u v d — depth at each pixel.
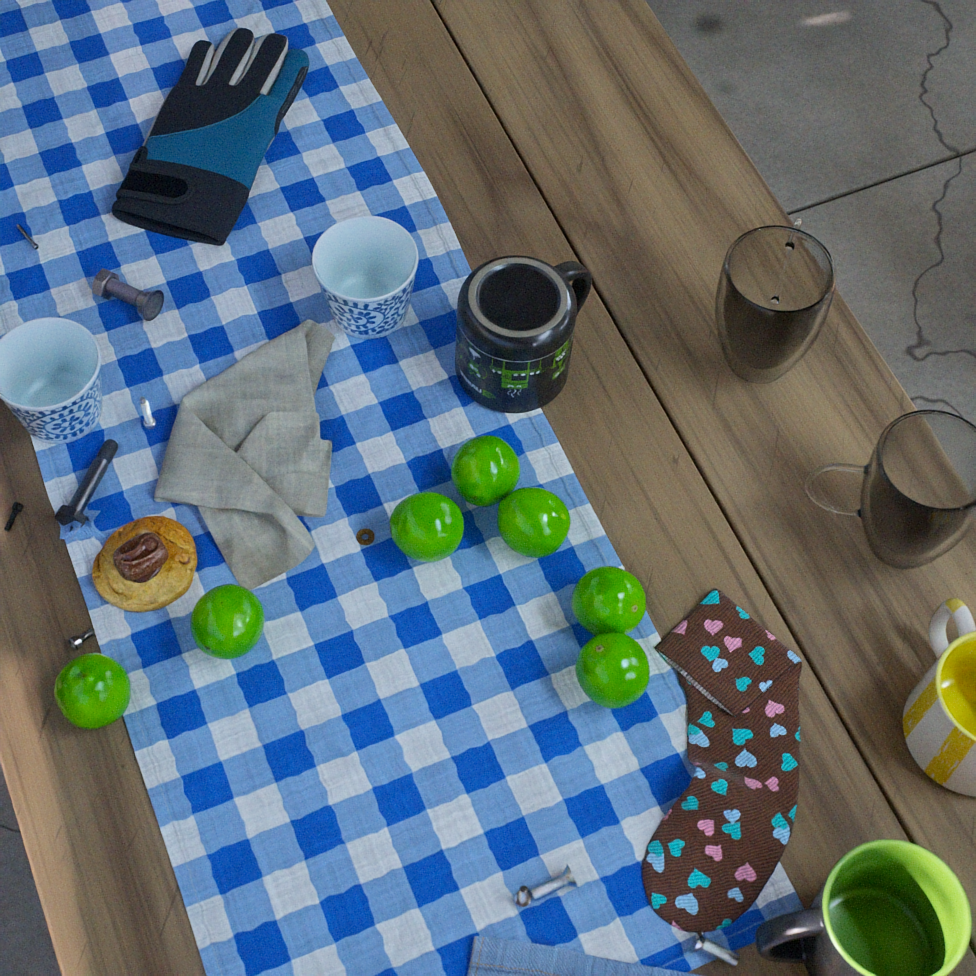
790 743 1.157
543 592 1.217
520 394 1.274
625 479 1.271
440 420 1.295
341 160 1.433
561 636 1.199
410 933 1.086
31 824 1.123
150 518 1.231
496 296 1.248
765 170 2.492
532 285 1.255
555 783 1.141
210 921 1.089
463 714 1.167
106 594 1.203
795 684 1.180
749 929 1.091
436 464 1.274
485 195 1.417
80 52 1.495
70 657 1.187
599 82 1.486
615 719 1.167
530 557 1.213
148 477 1.265
